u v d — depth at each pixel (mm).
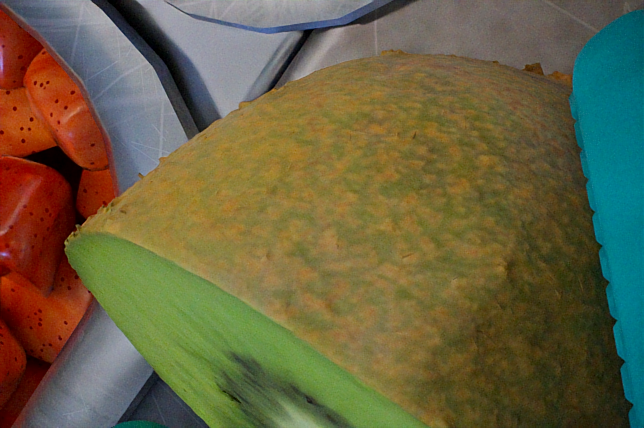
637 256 79
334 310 89
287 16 168
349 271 90
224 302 94
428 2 166
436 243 91
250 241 92
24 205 230
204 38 178
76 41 181
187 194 97
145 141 180
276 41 175
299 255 91
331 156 96
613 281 80
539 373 91
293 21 168
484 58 165
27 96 225
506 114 100
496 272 91
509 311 90
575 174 98
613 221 83
